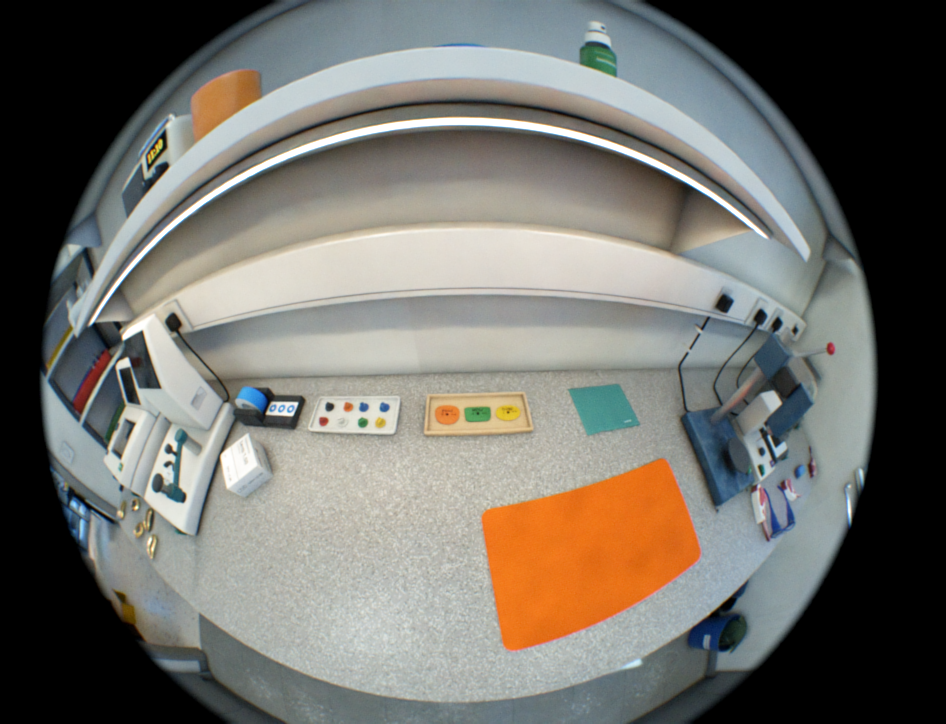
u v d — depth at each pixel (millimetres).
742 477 271
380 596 251
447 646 202
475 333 458
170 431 344
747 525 218
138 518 186
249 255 295
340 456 403
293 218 268
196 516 255
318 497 348
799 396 133
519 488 367
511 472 386
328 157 211
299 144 98
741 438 335
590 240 269
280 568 254
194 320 318
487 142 215
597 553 279
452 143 217
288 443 414
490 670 171
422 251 288
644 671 351
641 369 539
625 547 276
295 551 279
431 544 309
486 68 52
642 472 359
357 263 293
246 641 134
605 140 102
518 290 334
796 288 236
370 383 520
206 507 290
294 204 252
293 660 142
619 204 260
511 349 491
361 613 228
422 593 258
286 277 294
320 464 390
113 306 190
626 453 392
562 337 466
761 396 281
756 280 286
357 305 400
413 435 436
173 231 201
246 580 220
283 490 349
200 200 101
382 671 163
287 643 162
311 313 404
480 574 278
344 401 482
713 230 189
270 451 399
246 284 289
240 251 285
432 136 208
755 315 305
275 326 418
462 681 159
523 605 240
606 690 342
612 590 233
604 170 225
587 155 213
